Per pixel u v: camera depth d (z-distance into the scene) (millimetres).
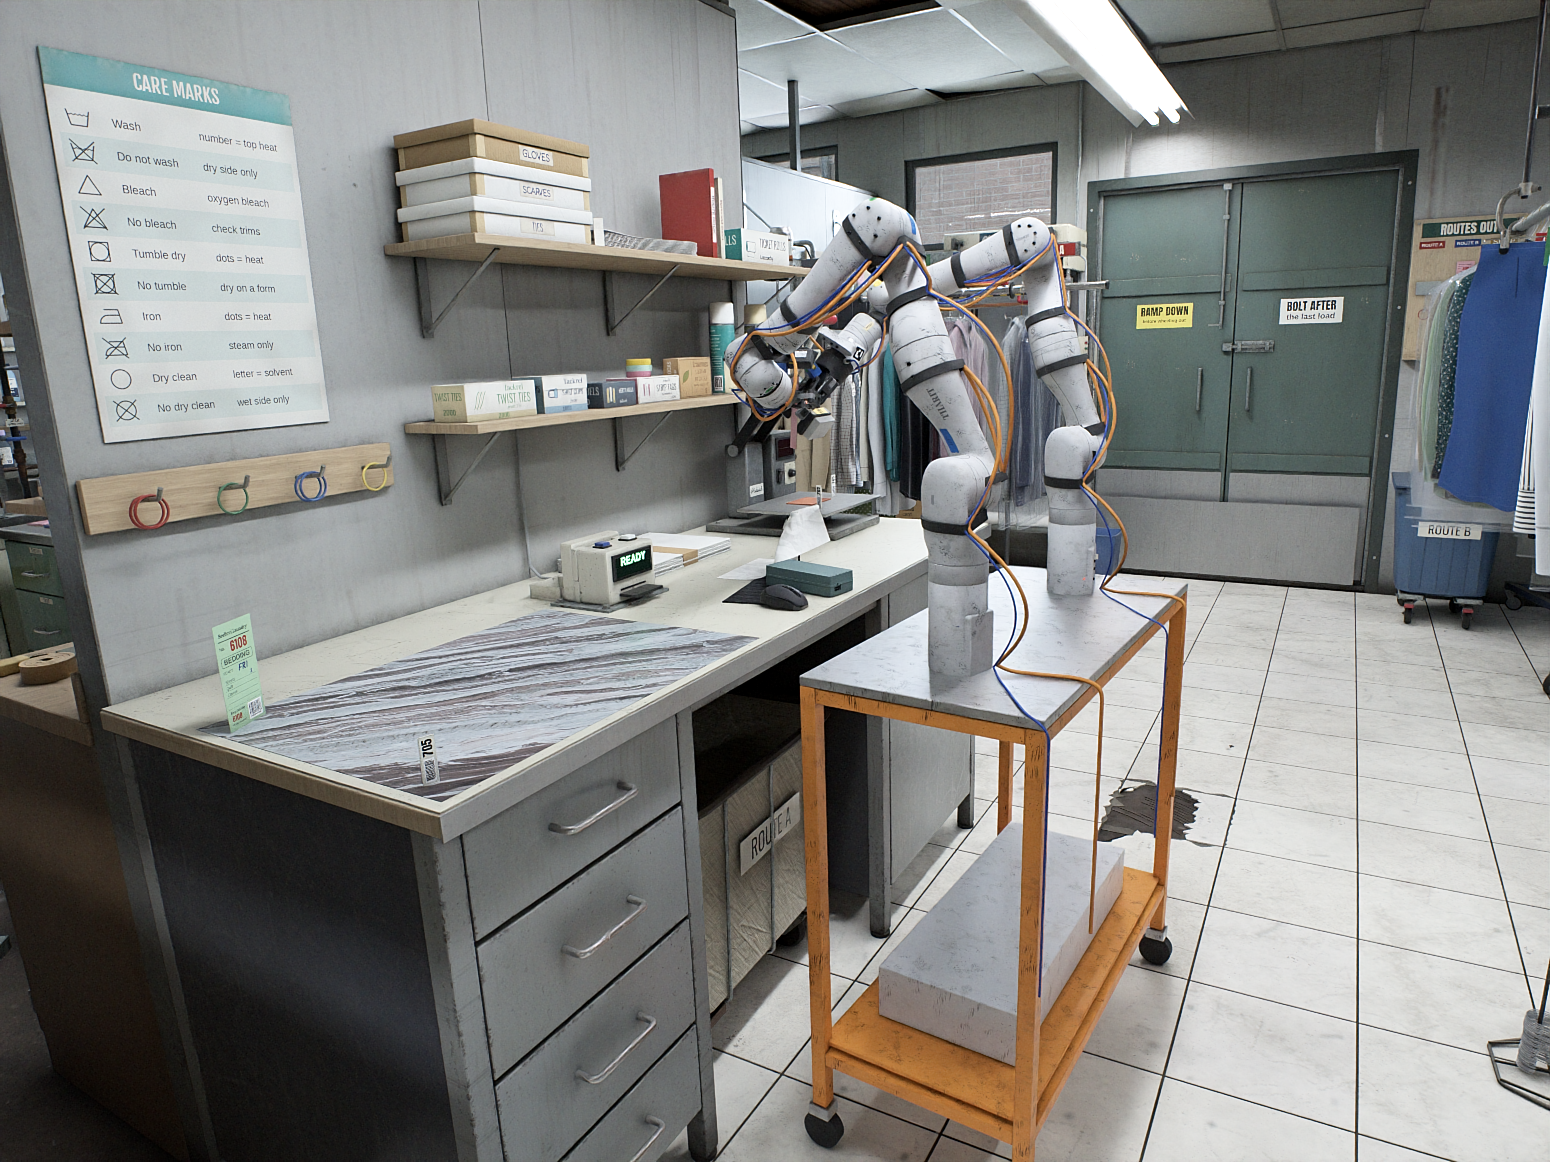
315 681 1525
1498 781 2985
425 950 1151
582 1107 1368
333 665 1604
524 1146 1268
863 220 1478
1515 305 2636
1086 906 1861
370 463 1753
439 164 1716
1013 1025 1572
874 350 4009
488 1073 1199
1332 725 3474
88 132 1347
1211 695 3816
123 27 1375
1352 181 4904
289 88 1604
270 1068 1426
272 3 1564
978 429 1472
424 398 1905
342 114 1694
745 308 2676
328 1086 1348
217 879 1376
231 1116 1535
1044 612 1821
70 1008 1818
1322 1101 1762
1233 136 5060
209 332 1524
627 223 2385
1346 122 4798
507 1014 1221
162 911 1490
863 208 1479
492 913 1184
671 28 2465
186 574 1531
